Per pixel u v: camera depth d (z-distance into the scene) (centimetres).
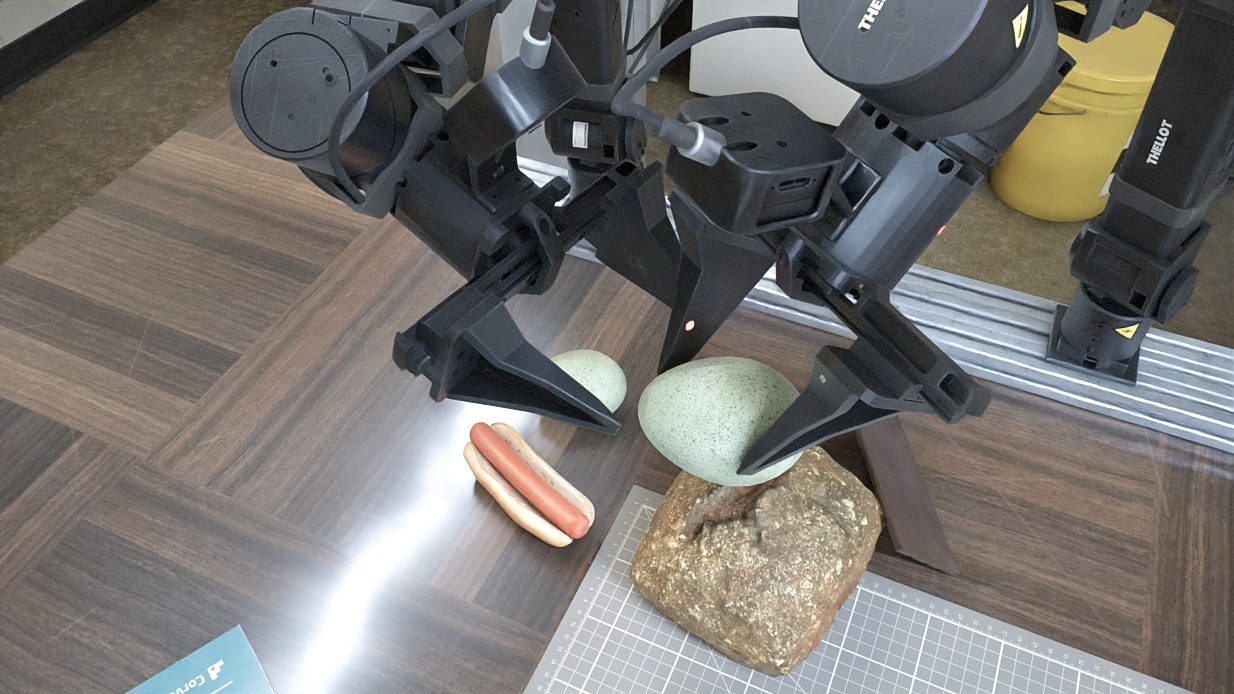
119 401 81.1
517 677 63.9
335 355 84.3
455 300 39.7
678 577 62.2
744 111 32.2
